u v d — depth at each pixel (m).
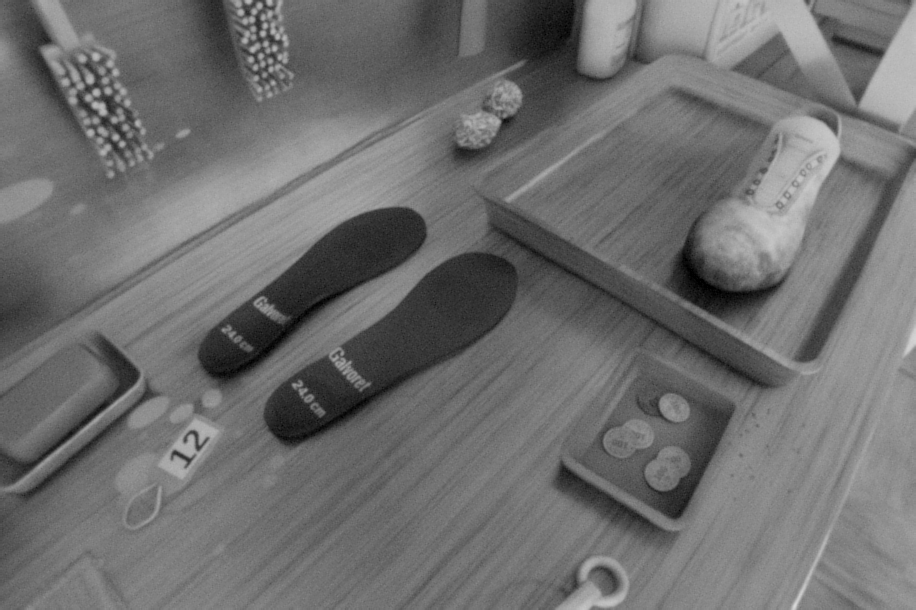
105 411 0.365
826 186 0.565
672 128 0.633
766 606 0.301
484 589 0.312
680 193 0.550
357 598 0.308
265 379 0.408
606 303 0.456
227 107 0.462
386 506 0.345
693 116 0.654
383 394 0.400
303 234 0.514
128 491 0.347
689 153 0.599
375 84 0.578
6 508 0.336
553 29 0.765
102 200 0.418
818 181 0.468
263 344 0.417
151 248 0.476
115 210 0.431
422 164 0.586
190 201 0.483
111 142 0.363
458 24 0.621
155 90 0.406
